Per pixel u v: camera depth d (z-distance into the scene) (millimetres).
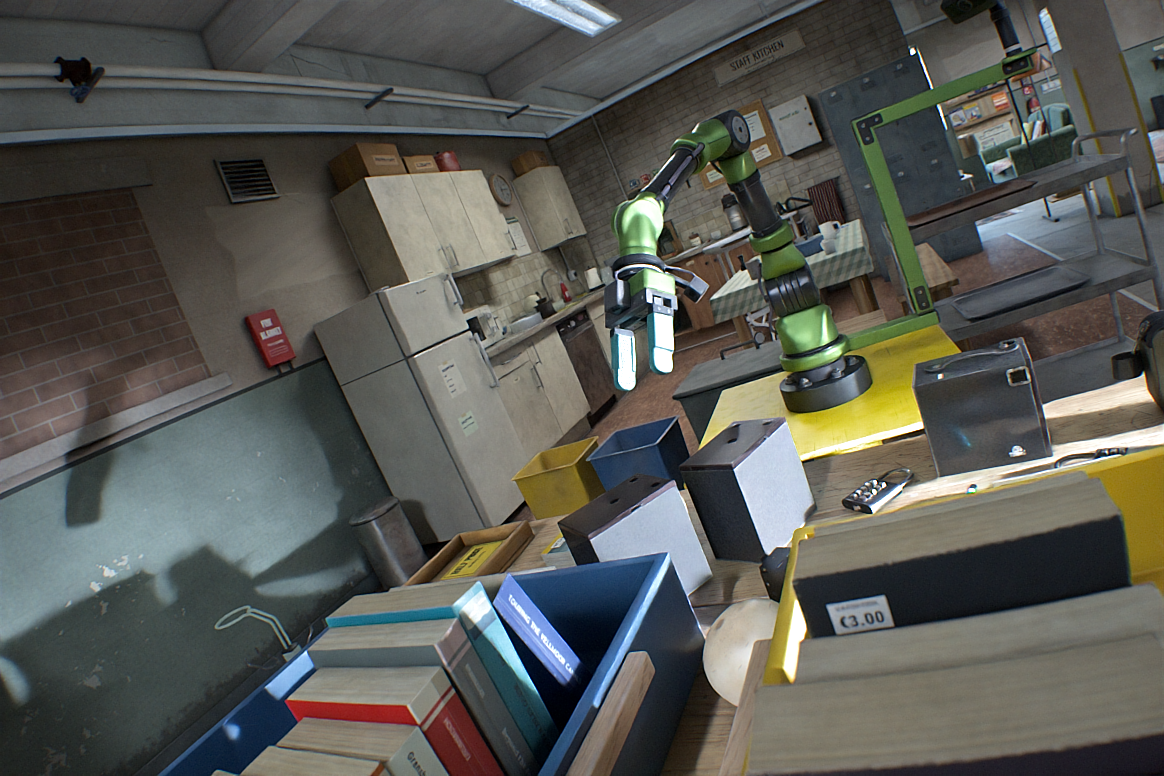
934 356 1130
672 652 534
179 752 2196
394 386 3319
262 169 3439
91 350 2380
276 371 3179
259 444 2978
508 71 5921
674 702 512
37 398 2144
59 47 2485
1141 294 2748
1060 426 682
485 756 364
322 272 3631
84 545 2160
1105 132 1770
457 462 3312
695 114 6131
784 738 188
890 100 5037
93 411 2328
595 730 398
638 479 742
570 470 2488
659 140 6350
